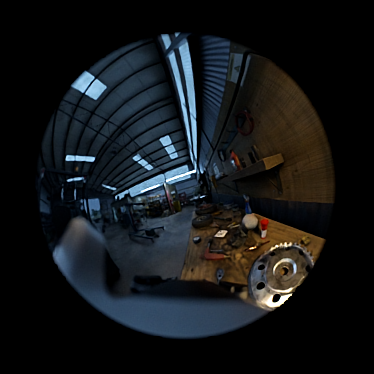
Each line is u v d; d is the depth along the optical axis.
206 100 0.589
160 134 4.572
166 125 4.005
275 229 0.157
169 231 2.468
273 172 0.218
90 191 5.506
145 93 1.347
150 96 1.654
